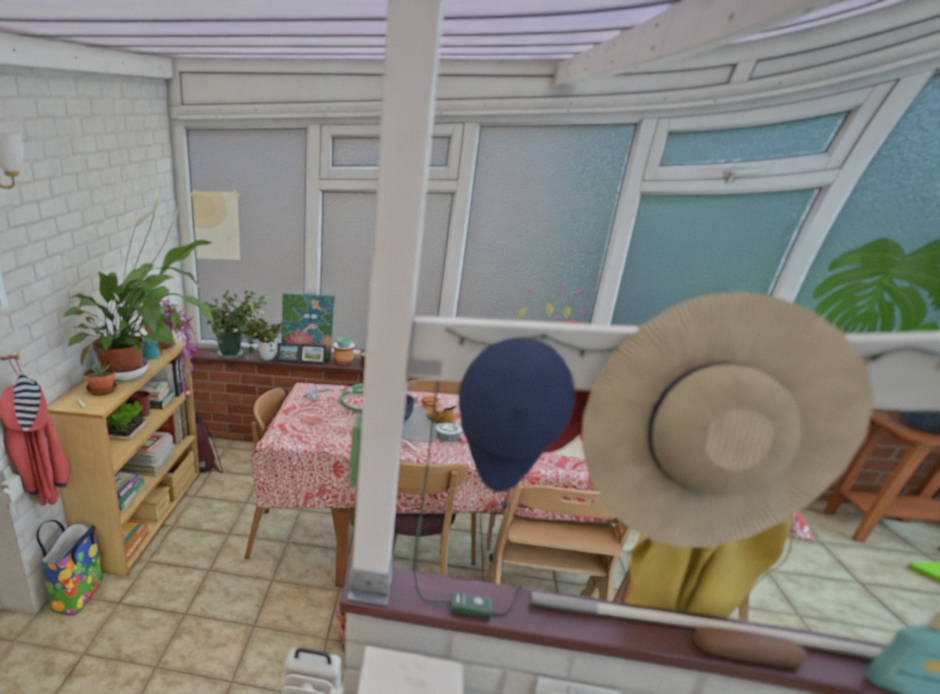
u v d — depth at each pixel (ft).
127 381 10.423
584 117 10.867
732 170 10.726
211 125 12.413
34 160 8.723
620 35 6.539
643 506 3.392
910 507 11.209
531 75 10.807
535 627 4.121
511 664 4.295
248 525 11.943
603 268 11.909
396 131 3.069
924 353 3.055
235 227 13.257
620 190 11.276
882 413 11.115
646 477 3.365
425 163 3.102
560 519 8.722
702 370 3.115
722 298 3.117
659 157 10.890
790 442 2.913
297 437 9.532
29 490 9.212
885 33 9.931
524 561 9.028
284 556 11.090
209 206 13.195
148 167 11.939
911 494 12.013
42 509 9.782
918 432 10.477
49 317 9.426
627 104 10.618
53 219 9.280
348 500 9.405
